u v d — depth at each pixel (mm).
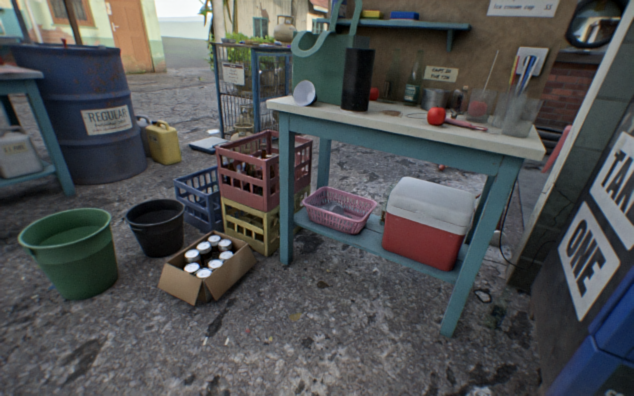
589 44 3304
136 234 1374
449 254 1110
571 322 890
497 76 1088
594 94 1053
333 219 1321
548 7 953
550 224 1262
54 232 1220
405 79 1246
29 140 1747
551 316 1039
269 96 2967
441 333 1169
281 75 3298
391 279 1433
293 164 1254
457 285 1053
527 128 976
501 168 841
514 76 969
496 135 858
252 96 2876
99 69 1858
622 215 800
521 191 2503
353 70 939
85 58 1784
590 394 787
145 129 2500
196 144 2834
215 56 2775
